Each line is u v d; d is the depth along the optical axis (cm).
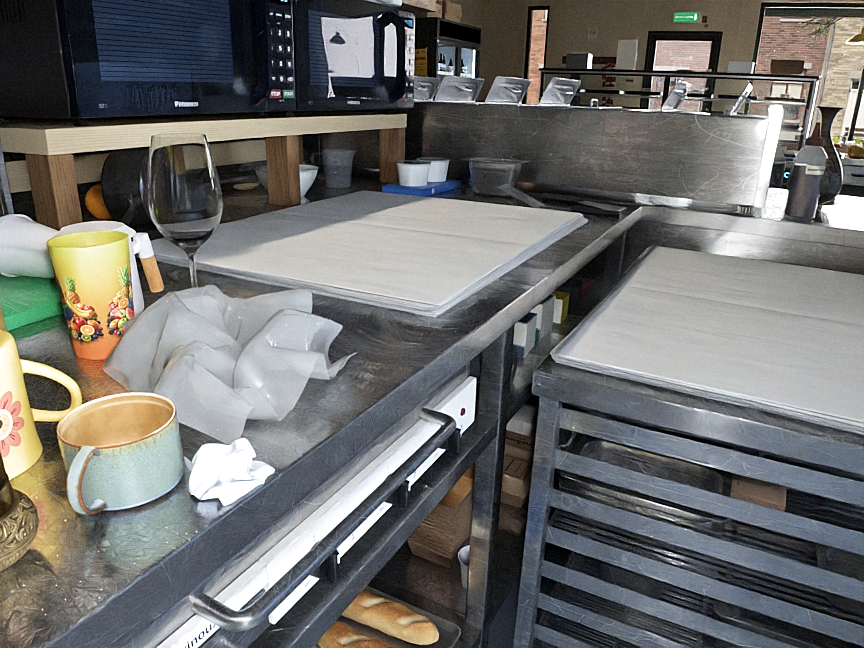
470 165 176.0
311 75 146.0
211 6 116.6
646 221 171.8
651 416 84.9
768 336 102.4
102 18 98.0
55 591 34.5
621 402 86.5
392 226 125.6
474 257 103.4
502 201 168.9
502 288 92.8
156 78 109.4
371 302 83.8
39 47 98.3
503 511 153.1
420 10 206.8
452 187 185.7
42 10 95.3
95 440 46.0
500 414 101.3
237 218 138.3
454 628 116.6
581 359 91.5
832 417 76.2
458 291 85.4
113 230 70.7
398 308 82.0
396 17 168.3
